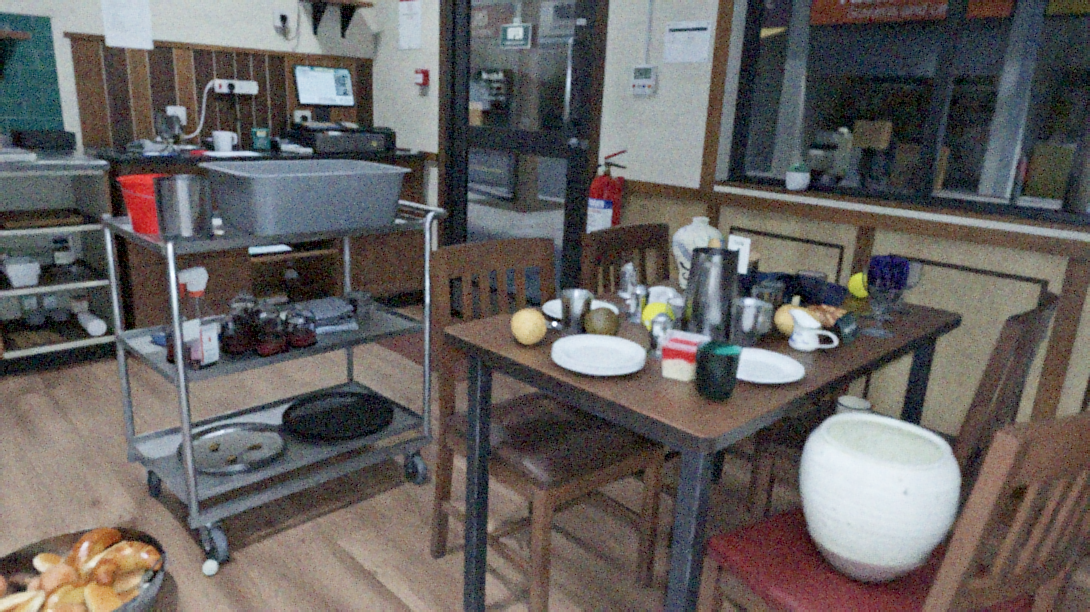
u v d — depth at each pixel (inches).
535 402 77.16
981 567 52.70
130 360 132.94
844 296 80.99
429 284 89.59
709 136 115.02
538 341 61.02
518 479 66.17
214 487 76.49
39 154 129.37
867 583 50.19
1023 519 38.77
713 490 97.50
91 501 87.89
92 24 137.95
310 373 130.99
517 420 72.92
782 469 71.61
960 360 93.87
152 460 83.10
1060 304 85.10
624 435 70.77
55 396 116.38
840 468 47.44
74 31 136.26
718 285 62.19
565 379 52.92
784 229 108.48
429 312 90.56
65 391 118.42
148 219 76.03
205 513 75.41
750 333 61.12
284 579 75.58
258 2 157.69
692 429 45.67
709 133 114.93
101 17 138.68
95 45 138.92
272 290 160.07
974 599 40.26
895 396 100.52
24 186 135.05
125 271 132.69
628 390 51.44
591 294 62.27
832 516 48.07
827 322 68.90
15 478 92.13
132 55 143.49
